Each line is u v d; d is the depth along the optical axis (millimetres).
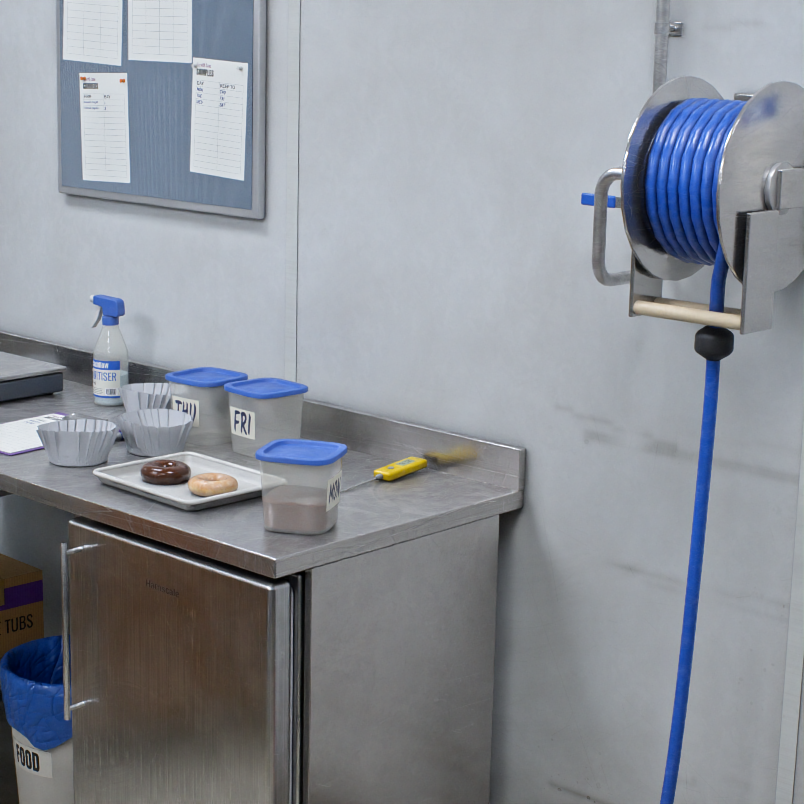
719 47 2969
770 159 2693
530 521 3388
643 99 3085
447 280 3445
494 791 3548
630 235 2752
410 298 3516
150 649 3206
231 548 2994
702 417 2788
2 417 3876
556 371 3297
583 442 3277
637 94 3092
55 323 4307
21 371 4043
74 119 4112
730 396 3050
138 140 3969
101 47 4011
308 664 3033
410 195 3479
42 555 4478
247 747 3062
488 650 3385
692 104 2754
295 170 3680
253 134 3720
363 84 3522
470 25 3320
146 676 3226
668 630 3206
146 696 3234
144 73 3924
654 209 2735
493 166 3330
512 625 3455
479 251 3381
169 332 4025
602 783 3358
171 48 3852
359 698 3135
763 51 2914
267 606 2977
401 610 3181
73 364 4248
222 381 3637
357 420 3633
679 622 3187
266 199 3753
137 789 3292
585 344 3243
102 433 3470
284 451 3092
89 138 4082
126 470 3410
